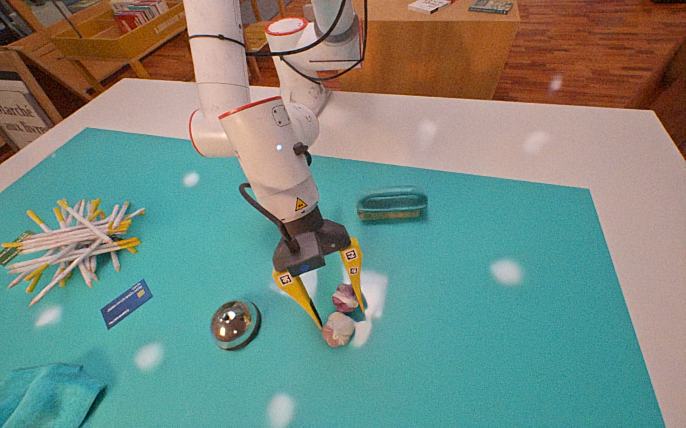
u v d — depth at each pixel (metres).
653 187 0.570
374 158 0.704
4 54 1.087
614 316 0.430
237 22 0.394
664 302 0.437
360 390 0.403
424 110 0.809
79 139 0.889
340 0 0.562
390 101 0.854
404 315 0.461
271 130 0.302
